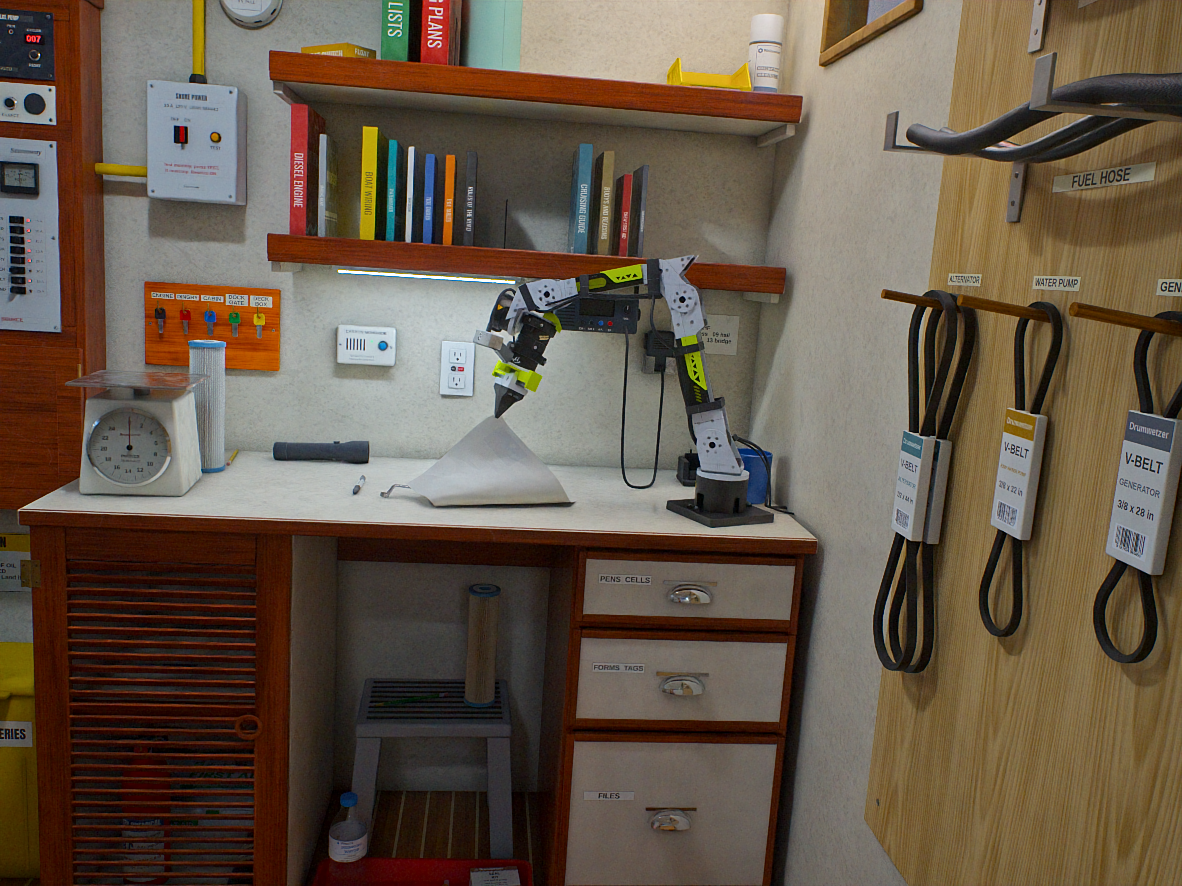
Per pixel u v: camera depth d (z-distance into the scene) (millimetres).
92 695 1639
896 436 1420
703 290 2144
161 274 2034
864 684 1492
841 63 1723
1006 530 1049
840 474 1634
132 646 1632
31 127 1865
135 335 2050
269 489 1786
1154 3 879
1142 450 839
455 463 1810
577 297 1774
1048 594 998
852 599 1556
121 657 1630
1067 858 946
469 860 1963
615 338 2145
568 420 2166
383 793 2262
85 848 1839
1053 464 1000
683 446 2200
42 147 1869
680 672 1725
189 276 2040
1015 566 1035
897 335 1433
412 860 1952
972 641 1146
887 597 1312
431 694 2098
